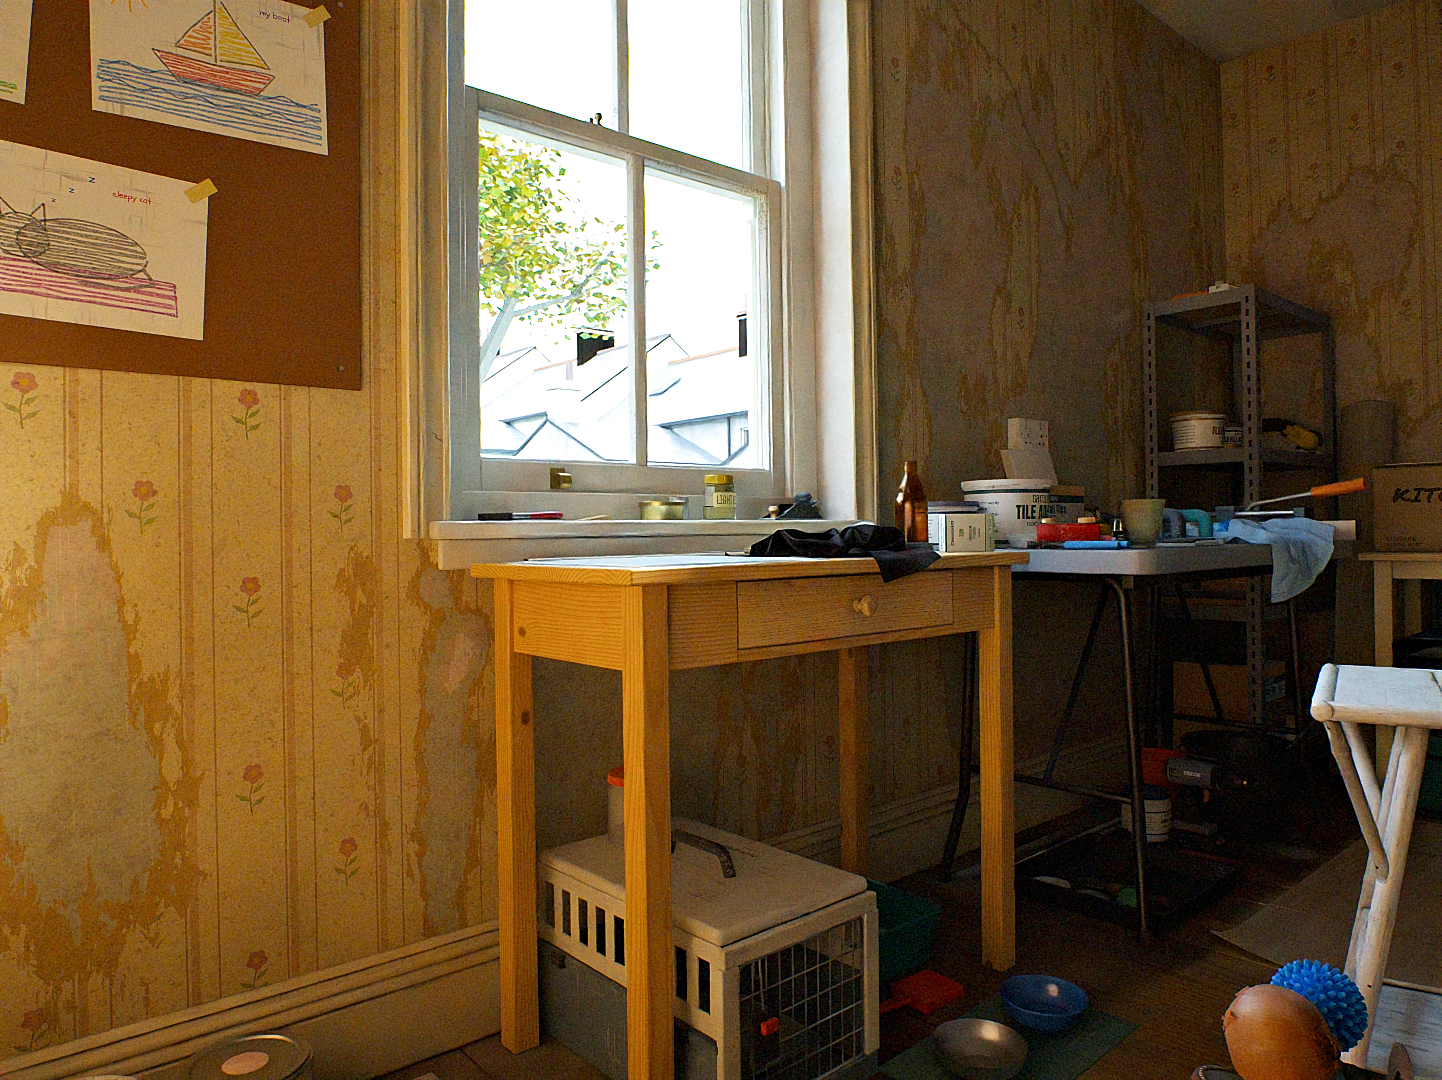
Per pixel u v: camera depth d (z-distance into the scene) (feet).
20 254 3.855
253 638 4.445
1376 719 3.693
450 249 5.470
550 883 5.265
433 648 5.020
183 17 4.255
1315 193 10.972
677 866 4.958
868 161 7.253
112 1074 3.975
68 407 3.980
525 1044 4.976
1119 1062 4.777
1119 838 7.752
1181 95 11.009
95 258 4.029
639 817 4.092
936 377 7.864
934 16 7.932
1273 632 11.356
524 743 5.002
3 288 3.817
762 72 7.440
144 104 4.152
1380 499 9.101
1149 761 8.825
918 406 7.704
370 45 4.838
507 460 5.787
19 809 3.846
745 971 5.467
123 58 4.100
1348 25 10.683
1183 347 10.907
